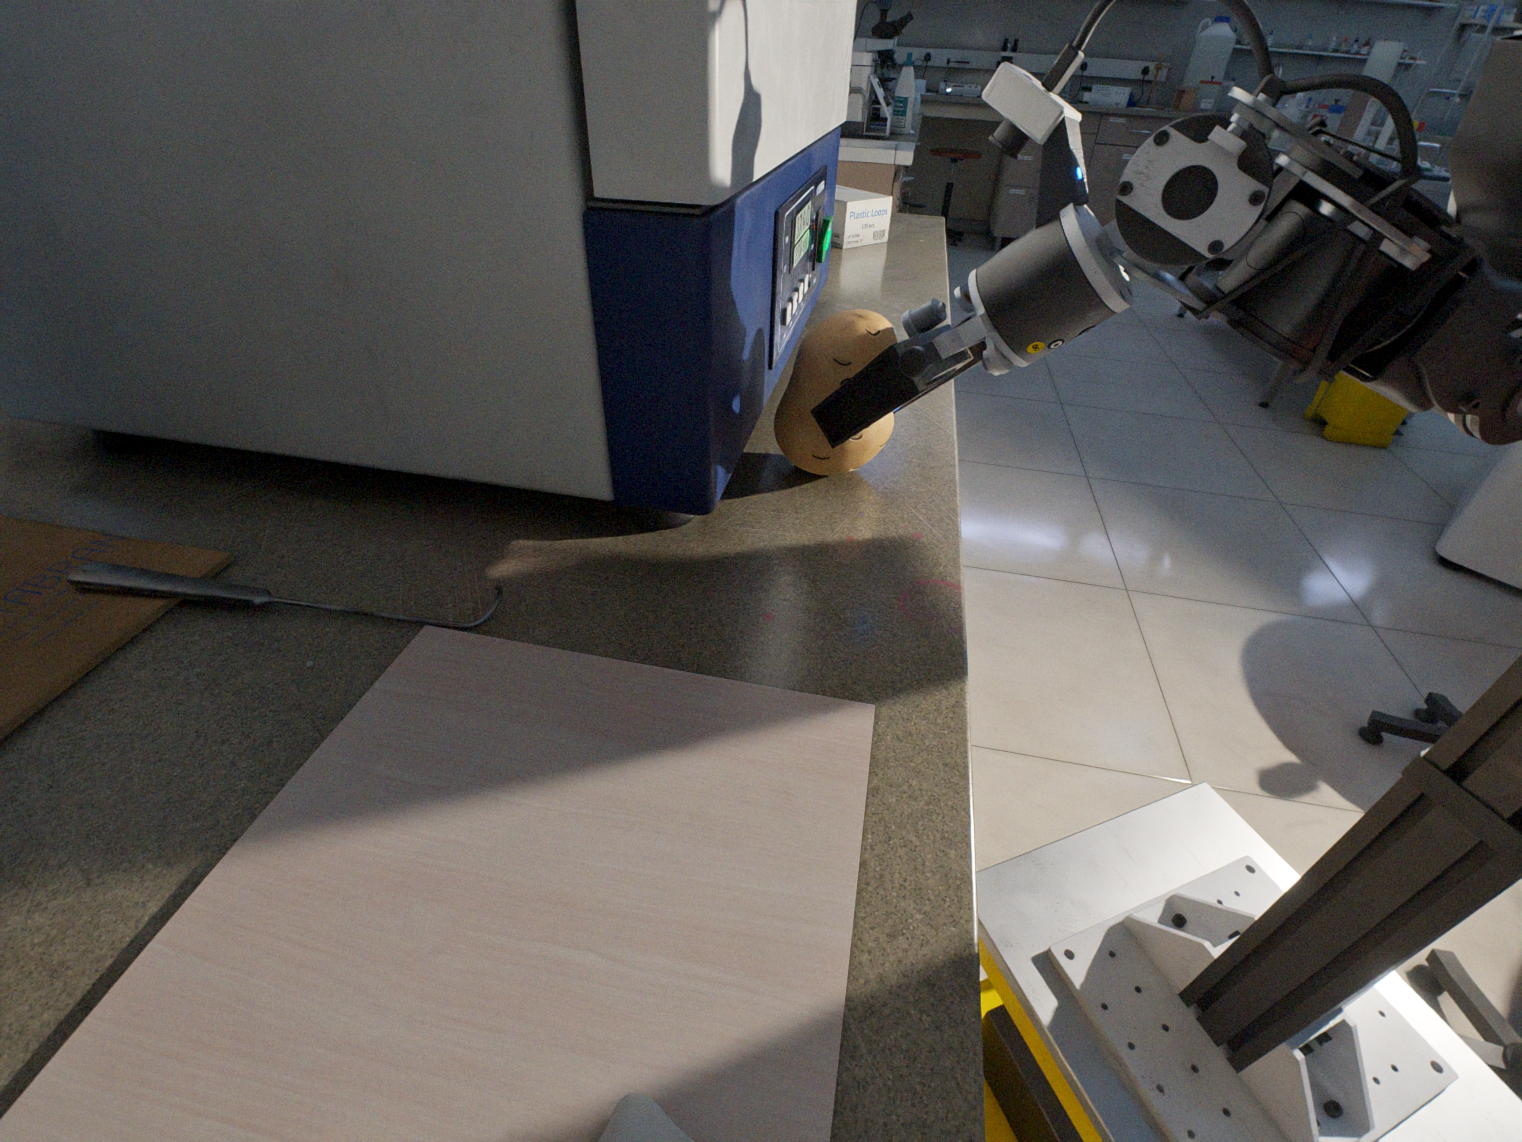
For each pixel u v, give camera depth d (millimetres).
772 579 353
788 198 423
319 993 191
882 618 331
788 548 375
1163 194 272
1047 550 1863
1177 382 2899
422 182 275
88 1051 175
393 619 319
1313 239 275
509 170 265
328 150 274
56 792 239
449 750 259
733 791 250
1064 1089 515
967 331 316
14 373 386
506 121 255
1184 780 1276
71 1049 175
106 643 292
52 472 414
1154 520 2006
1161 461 2308
